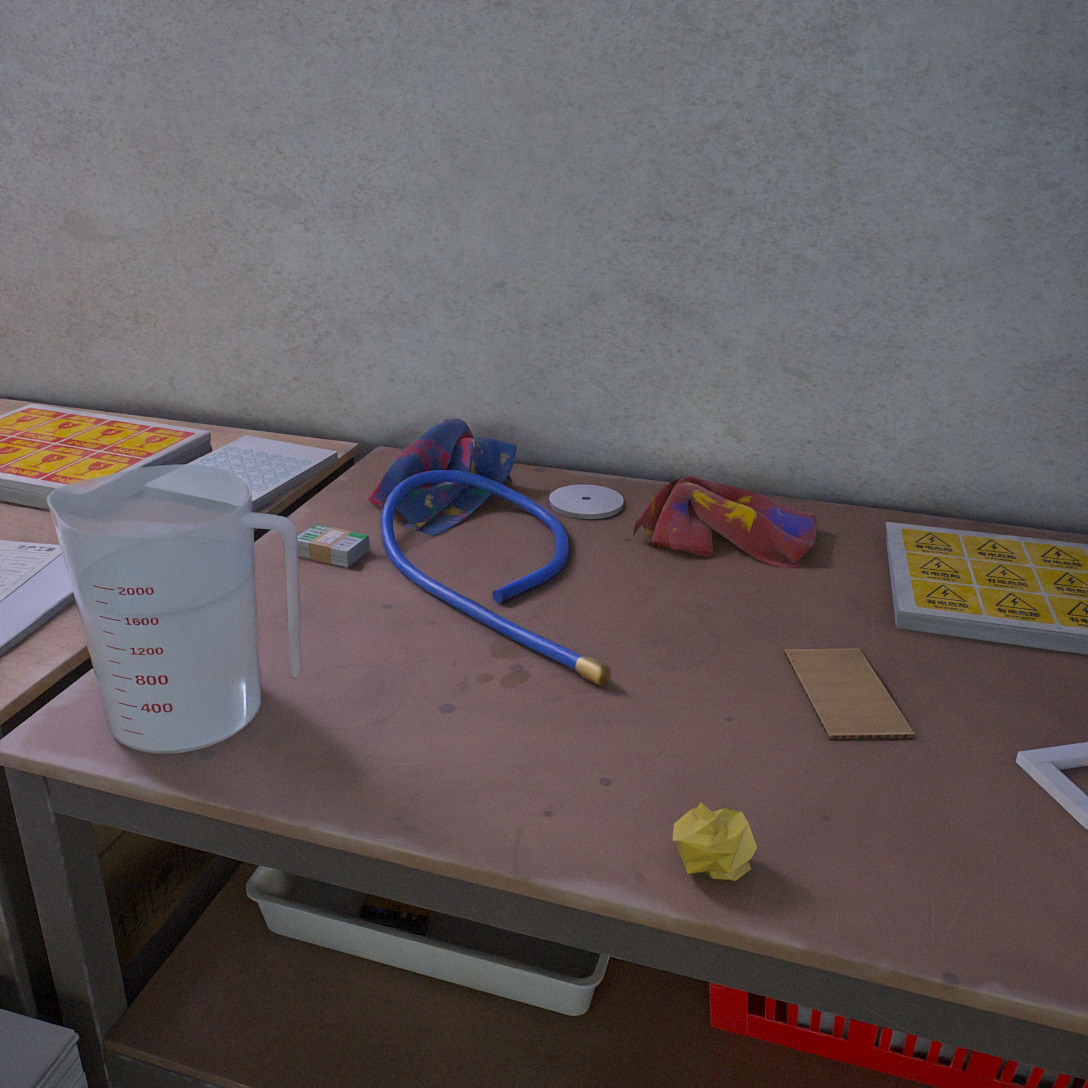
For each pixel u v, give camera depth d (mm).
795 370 1238
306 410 1475
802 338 1221
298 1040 916
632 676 901
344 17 1246
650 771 781
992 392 1178
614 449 1350
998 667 919
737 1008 910
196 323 1477
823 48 1101
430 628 974
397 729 827
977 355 1168
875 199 1140
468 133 1253
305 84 1293
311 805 742
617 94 1183
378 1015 941
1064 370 1146
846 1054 895
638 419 1324
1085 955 624
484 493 1248
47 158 1450
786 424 1266
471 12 1199
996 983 604
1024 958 621
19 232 1513
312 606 1010
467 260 1314
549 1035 923
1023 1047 611
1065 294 1117
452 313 1348
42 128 1435
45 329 1565
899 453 1237
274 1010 945
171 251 1445
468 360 1367
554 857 696
